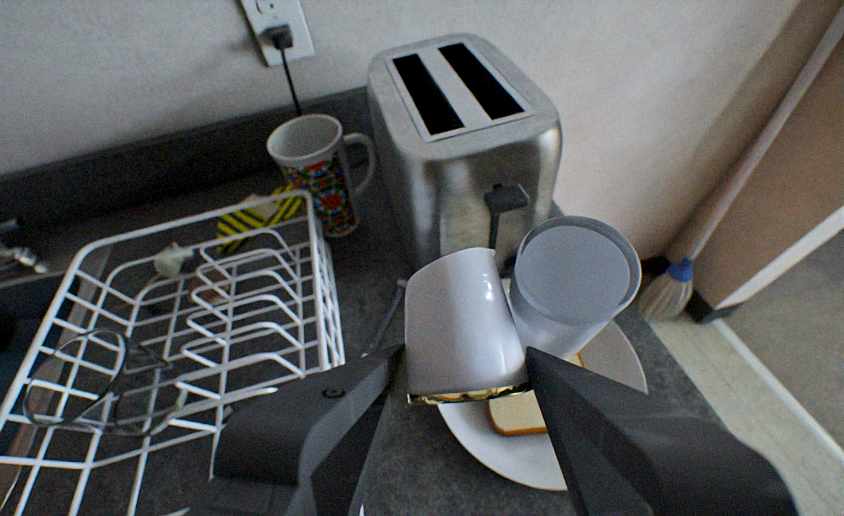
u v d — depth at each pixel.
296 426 0.070
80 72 0.454
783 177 0.870
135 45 0.447
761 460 0.057
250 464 0.067
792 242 0.888
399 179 0.315
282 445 0.067
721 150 0.916
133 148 0.525
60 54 0.436
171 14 0.432
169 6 0.426
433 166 0.276
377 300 0.419
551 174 0.304
